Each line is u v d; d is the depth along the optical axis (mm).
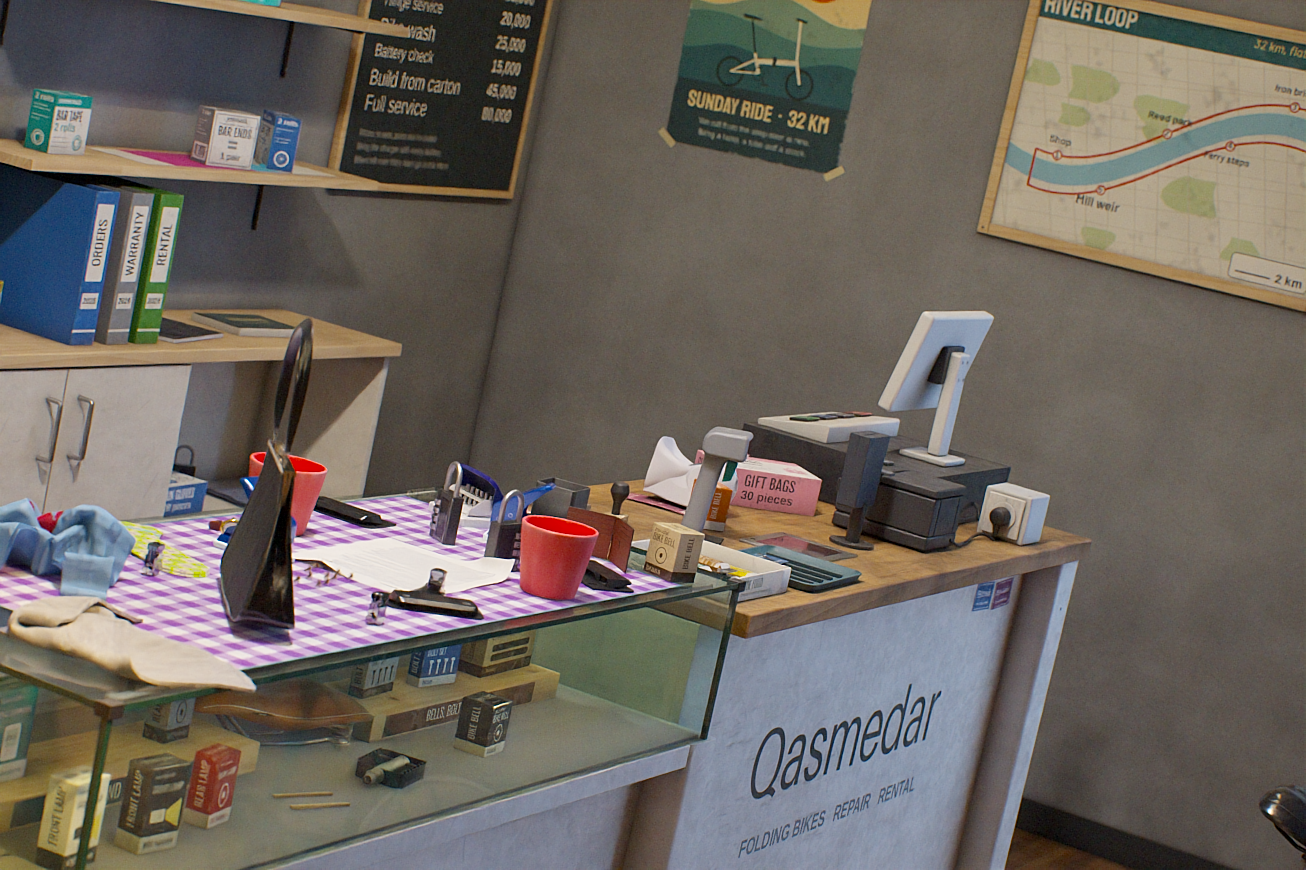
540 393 7587
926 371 5410
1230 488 6698
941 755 5409
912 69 7034
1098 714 6879
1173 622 6779
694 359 7361
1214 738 6744
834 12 7126
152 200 5751
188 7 6165
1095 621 6872
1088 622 6881
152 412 5853
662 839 4269
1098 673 6875
